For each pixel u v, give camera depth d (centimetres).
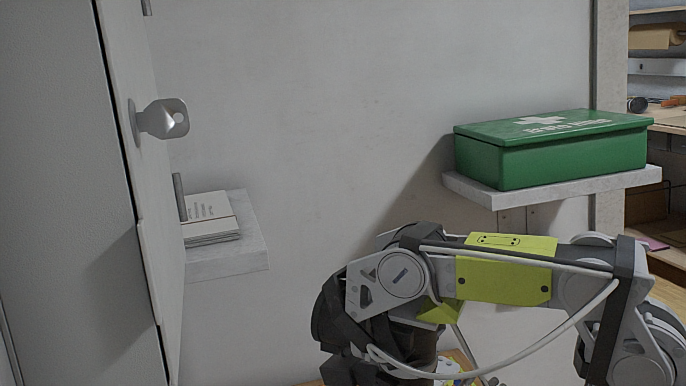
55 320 32.6
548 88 106.5
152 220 36.3
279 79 94.6
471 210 108.4
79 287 32.6
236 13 90.8
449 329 113.0
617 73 107.9
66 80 30.1
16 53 29.2
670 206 410.2
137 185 32.1
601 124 89.0
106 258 32.6
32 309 32.2
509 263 46.7
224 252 65.3
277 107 95.6
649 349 43.6
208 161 94.9
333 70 96.4
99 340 33.5
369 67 97.7
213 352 102.5
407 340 52.1
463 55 101.2
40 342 32.7
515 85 104.8
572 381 123.2
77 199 31.5
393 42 97.8
